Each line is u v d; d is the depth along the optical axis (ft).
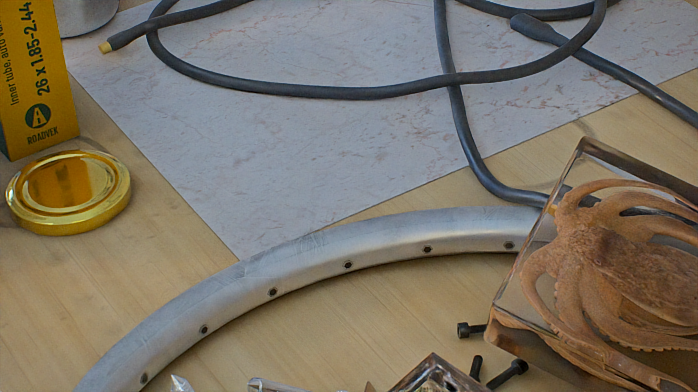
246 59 3.437
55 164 3.132
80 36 3.552
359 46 3.448
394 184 3.065
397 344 2.725
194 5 3.623
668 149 3.098
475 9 3.533
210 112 3.292
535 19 3.419
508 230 2.842
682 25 3.428
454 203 3.012
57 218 3.000
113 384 2.599
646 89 3.219
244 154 3.171
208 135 3.229
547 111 3.217
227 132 3.233
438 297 2.810
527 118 3.203
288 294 2.842
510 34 3.445
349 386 2.654
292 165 3.133
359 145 3.170
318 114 3.261
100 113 3.319
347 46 3.451
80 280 2.909
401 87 3.257
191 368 2.712
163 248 2.965
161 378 2.698
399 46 3.437
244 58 3.440
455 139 3.164
